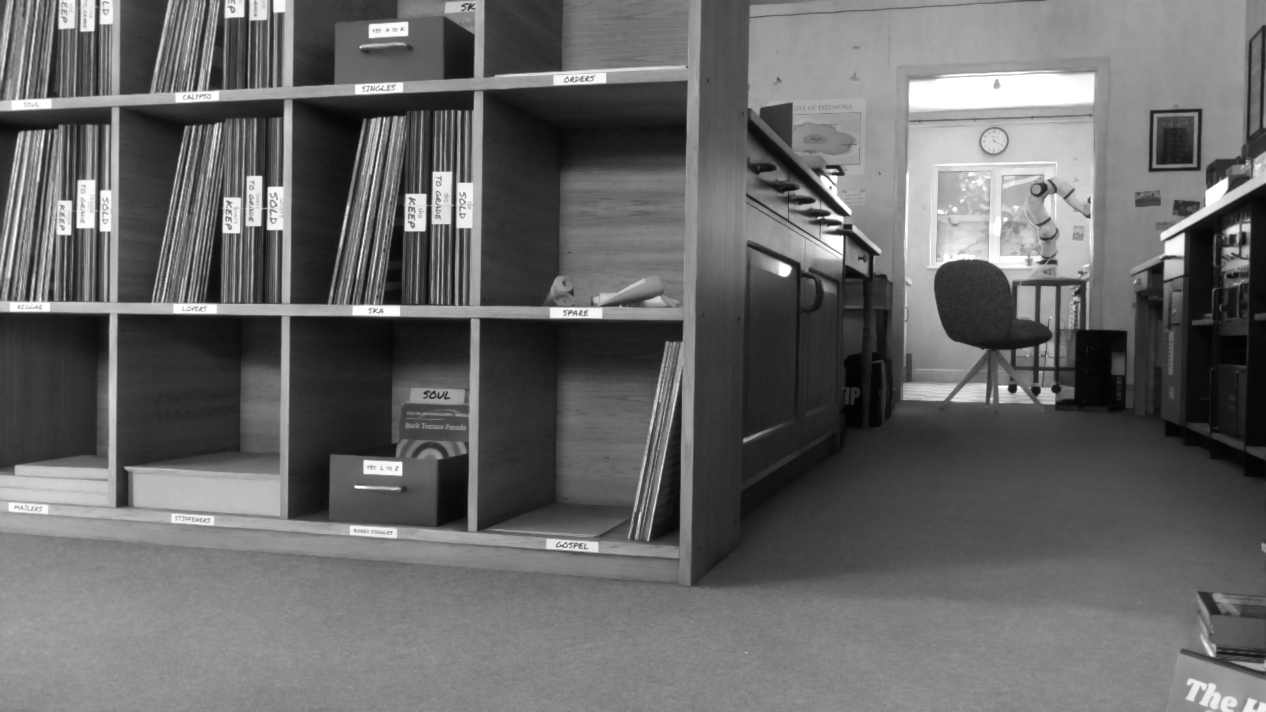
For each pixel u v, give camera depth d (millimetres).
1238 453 3828
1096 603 1752
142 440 2183
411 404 2249
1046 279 8640
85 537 2149
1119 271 7195
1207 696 726
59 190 2160
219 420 2403
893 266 7543
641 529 1875
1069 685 1329
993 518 2581
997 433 4994
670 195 2210
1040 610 1700
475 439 1924
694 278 1810
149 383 2198
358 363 2241
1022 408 6931
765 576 1910
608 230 2245
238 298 2060
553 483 2269
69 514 2137
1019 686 1322
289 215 2014
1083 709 1243
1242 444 3555
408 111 1965
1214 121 7040
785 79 7740
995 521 2538
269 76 2045
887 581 1887
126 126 2125
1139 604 1750
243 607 1637
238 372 2461
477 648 1444
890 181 7563
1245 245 3622
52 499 2168
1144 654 1468
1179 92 7091
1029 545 2244
